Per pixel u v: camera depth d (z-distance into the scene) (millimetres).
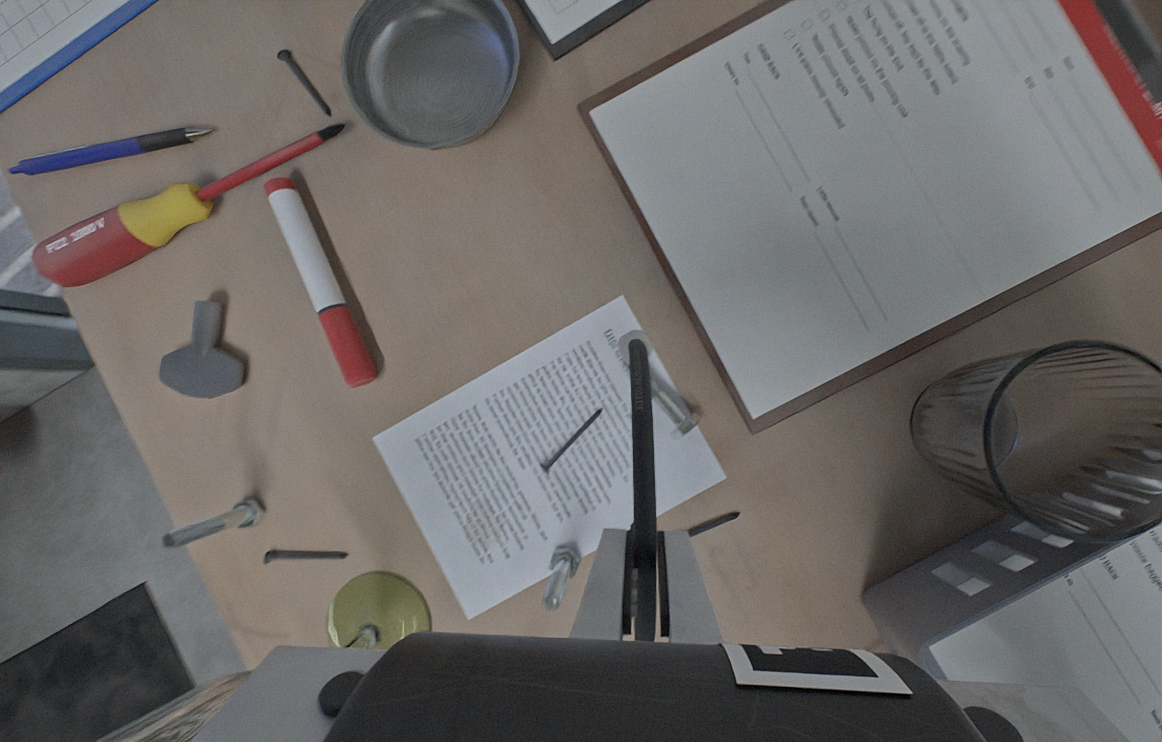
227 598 309
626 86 301
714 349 292
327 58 316
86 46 323
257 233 315
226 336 314
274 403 311
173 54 322
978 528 283
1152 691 271
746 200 293
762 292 291
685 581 117
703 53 297
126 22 324
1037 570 227
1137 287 282
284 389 311
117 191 322
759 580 290
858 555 287
